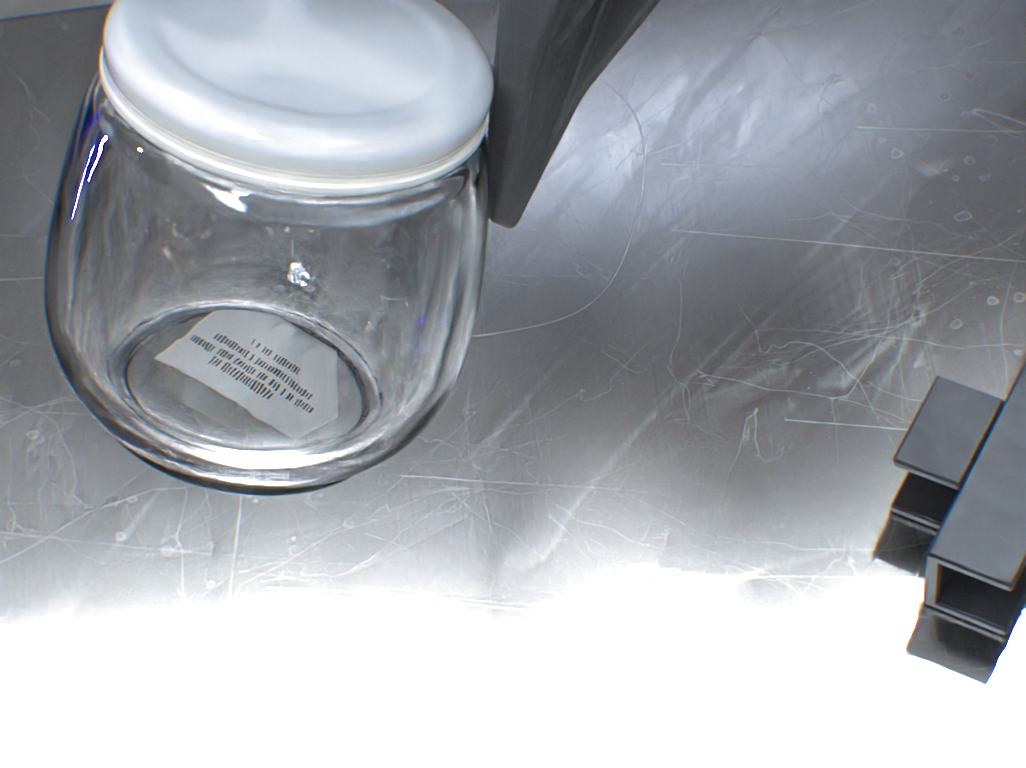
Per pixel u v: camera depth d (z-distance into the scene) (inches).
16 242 31.24
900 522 28.37
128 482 29.36
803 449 28.94
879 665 27.49
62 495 29.33
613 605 28.09
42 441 29.73
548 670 27.74
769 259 30.32
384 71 19.54
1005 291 29.84
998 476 27.46
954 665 27.43
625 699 27.50
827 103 31.45
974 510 27.27
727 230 30.58
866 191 30.73
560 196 31.01
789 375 29.46
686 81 31.79
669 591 28.13
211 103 18.73
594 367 29.71
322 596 28.41
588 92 31.81
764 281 30.16
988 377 29.26
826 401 29.25
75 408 29.93
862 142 31.11
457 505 28.89
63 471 29.50
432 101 19.29
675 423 29.24
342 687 27.81
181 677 28.02
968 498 27.35
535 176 21.13
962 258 30.13
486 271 30.52
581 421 29.34
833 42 31.94
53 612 28.55
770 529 28.44
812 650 27.64
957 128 31.11
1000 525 27.15
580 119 31.60
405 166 19.02
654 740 27.22
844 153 31.04
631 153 31.27
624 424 29.28
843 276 30.12
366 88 19.31
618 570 28.31
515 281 30.41
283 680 27.91
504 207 20.84
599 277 30.36
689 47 32.06
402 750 27.38
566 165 31.25
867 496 28.57
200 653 28.15
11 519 29.21
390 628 28.14
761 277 30.19
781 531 28.42
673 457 29.01
